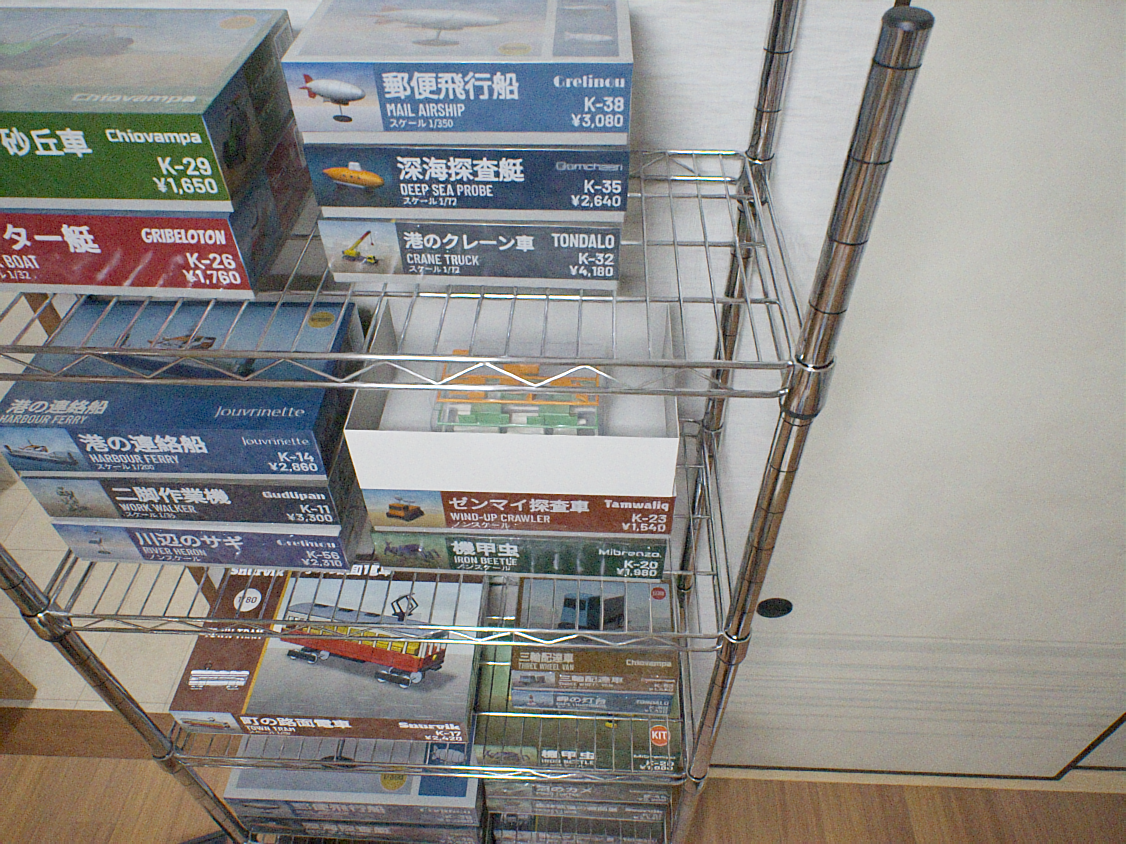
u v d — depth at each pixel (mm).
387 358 554
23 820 1844
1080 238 864
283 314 832
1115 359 981
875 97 414
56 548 2380
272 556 840
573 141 532
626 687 1068
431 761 1265
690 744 1772
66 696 2054
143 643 2158
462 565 842
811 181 804
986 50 731
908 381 1020
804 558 1300
